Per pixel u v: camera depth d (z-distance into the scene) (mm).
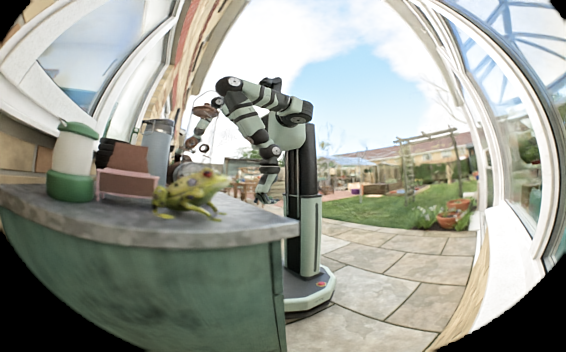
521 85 125
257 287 141
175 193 195
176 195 205
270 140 526
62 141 101
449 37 445
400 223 1747
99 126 372
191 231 135
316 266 600
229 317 86
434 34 666
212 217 206
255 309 114
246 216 231
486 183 893
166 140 366
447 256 604
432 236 1074
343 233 1720
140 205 195
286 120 686
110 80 387
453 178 5985
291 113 632
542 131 88
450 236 923
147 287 68
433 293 262
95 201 136
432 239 1005
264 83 887
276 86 919
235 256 153
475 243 585
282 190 5226
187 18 738
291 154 882
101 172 164
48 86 93
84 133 133
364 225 1955
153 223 131
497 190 463
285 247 728
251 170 10431
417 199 3209
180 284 95
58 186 77
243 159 9635
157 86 1075
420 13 528
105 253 66
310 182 762
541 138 94
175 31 800
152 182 220
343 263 940
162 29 559
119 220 106
